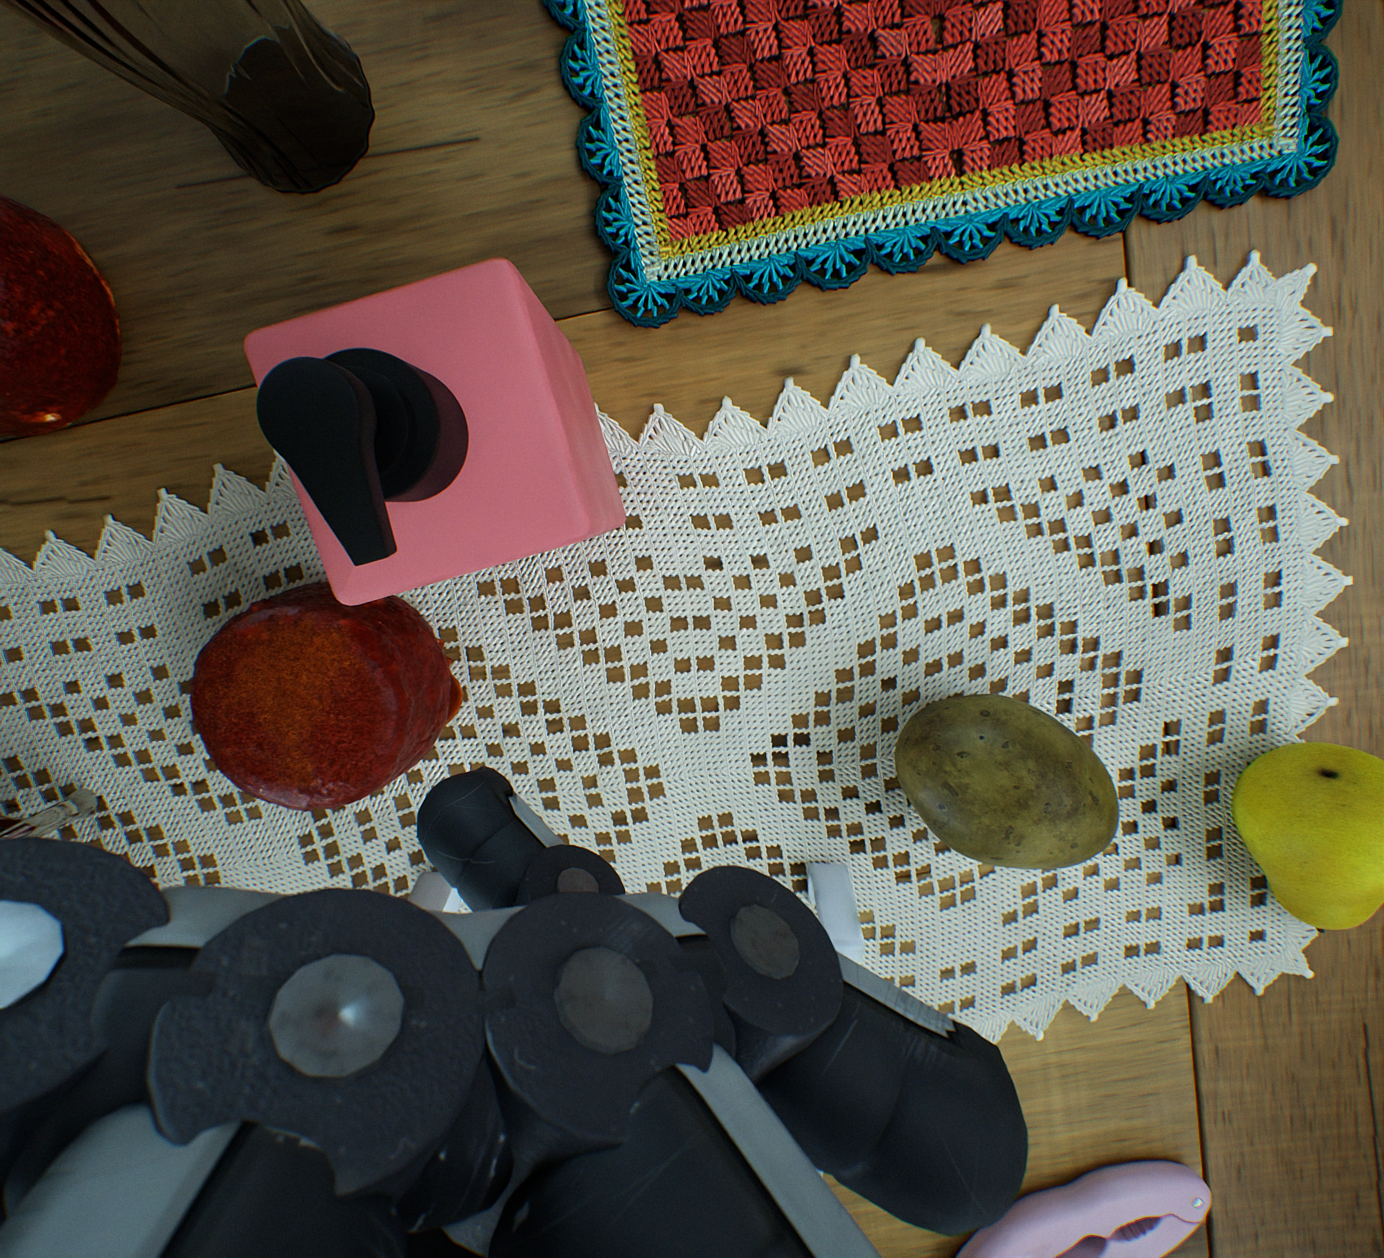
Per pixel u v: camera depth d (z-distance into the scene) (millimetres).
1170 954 360
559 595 326
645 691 337
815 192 295
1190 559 324
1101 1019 369
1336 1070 375
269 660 269
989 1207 56
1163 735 342
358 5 286
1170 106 290
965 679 334
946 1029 63
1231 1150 383
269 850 349
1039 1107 378
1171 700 336
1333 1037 371
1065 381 310
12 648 333
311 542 322
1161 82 290
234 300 305
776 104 290
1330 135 290
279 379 135
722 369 311
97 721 337
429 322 184
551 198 299
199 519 319
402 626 298
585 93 288
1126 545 323
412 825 346
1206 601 327
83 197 298
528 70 290
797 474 317
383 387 154
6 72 290
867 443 314
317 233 301
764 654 331
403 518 190
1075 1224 371
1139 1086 376
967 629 329
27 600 326
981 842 280
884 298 306
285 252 302
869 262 299
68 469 318
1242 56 287
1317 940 361
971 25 284
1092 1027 370
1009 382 309
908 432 313
